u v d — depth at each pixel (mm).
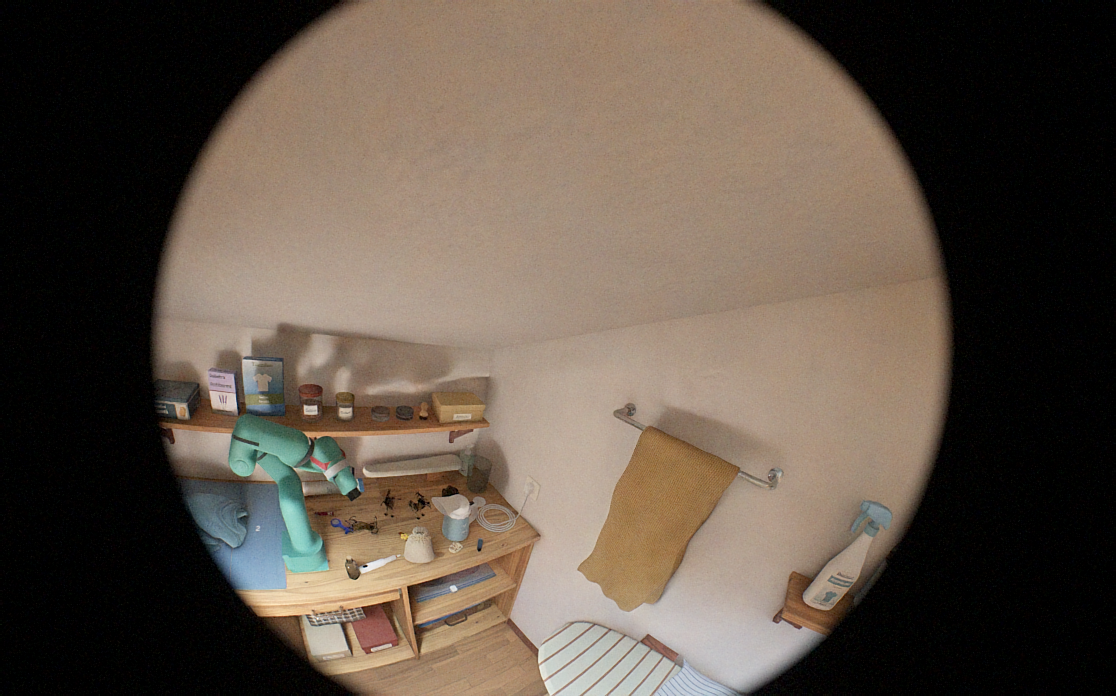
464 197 217
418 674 661
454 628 969
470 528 957
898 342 303
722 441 597
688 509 537
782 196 184
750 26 56
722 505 565
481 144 158
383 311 572
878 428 322
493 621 1081
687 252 325
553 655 494
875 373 343
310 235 229
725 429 596
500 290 477
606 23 74
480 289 467
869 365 355
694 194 208
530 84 113
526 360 1162
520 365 1188
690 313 655
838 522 343
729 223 246
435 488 1132
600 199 228
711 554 552
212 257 197
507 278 421
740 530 516
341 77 81
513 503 1162
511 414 1210
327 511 745
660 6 61
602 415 870
